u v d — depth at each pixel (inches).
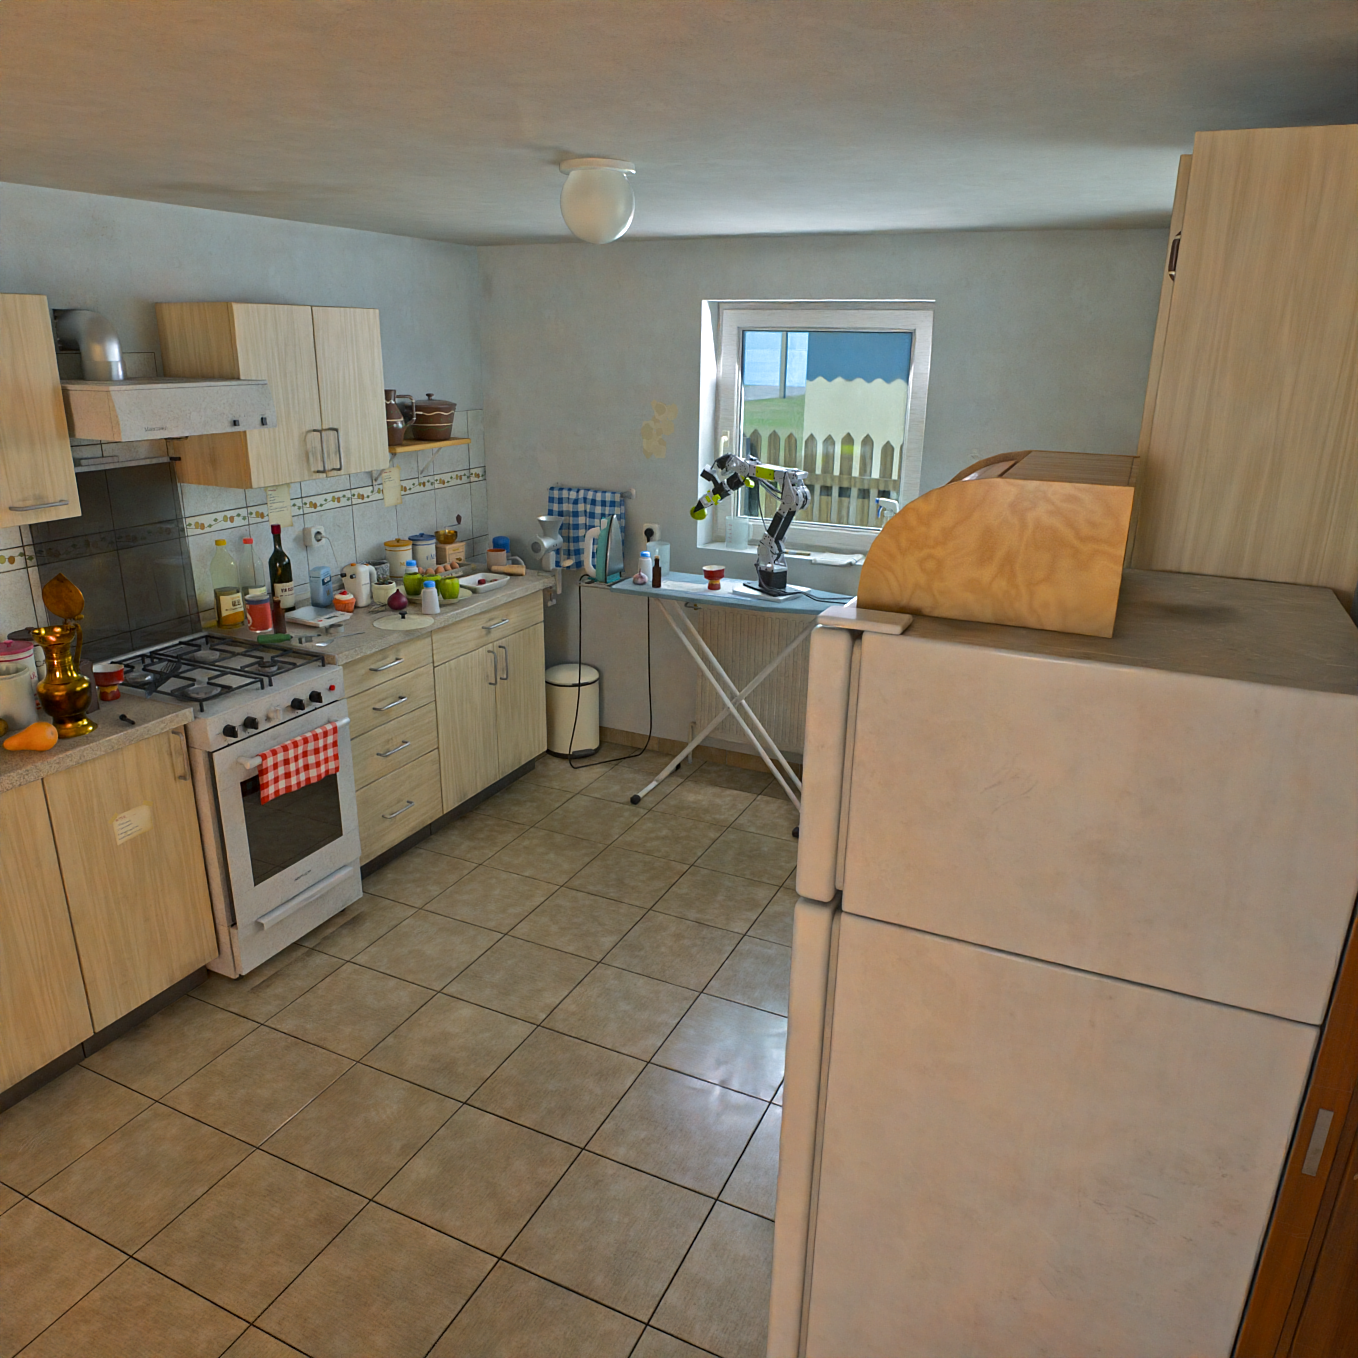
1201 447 57.67
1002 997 48.33
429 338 161.87
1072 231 131.20
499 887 135.92
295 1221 83.65
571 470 173.32
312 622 131.06
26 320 92.47
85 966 97.55
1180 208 60.27
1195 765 41.61
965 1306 54.44
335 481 148.12
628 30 50.20
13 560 107.19
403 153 84.52
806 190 102.22
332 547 144.04
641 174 94.01
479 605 144.94
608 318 162.54
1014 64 54.91
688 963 119.91
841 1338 58.96
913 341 149.27
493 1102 97.43
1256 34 48.36
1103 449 136.99
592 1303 76.95
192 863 107.54
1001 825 45.94
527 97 64.49
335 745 116.56
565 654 184.63
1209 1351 48.88
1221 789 41.43
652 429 164.71
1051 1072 48.32
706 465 150.53
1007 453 58.85
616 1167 89.92
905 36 50.36
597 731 179.91
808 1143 55.95
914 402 151.19
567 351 167.30
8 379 91.84
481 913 129.69
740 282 151.79
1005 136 73.90
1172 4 44.54
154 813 102.27
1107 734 42.79
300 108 67.99
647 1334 74.55
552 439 173.20
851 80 59.10
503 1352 72.99
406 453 161.15
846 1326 58.53
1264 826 41.11
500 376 174.09
